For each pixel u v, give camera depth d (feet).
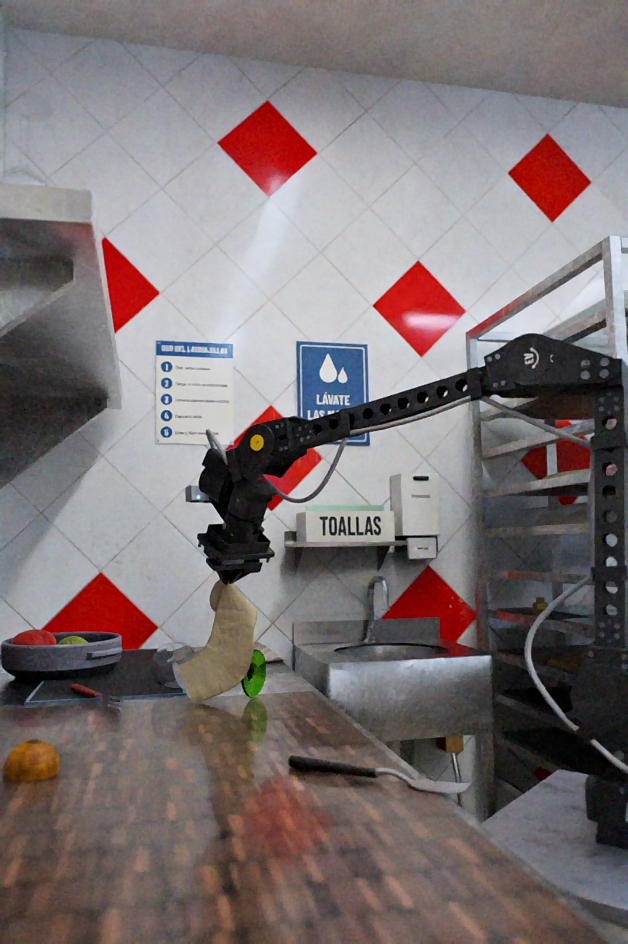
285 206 6.516
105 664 4.467
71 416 5.321
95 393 5.215
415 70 6.793
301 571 6.211
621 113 7.402
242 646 3.676
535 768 6.487
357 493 6.392
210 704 3.630
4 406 5.228
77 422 5.326
